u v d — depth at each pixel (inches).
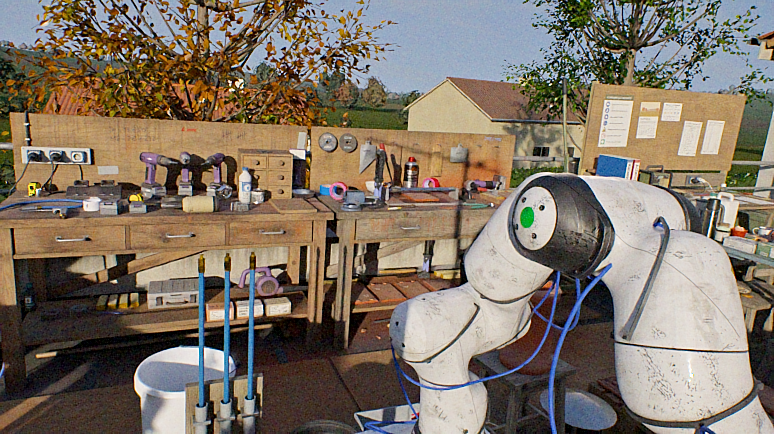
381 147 127.71
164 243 104.92
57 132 115.79
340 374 113.92
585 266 21.20
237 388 74.09
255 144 132.00
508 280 28.11
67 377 106.84
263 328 133.39
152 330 110.62
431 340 30.26
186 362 87.05
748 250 125.16
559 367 87.21
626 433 98.74
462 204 134.11
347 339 125.37
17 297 98.15
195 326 113.81
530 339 83.20
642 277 19.61
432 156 149.56
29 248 96.47
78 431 90.72
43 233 96.73
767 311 128.80
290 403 102.31
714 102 186.96
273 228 112.50
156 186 117.72
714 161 193.88
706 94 184.64
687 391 18.08
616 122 172.58
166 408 75.32
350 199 116.88
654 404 18.72
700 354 18.12
